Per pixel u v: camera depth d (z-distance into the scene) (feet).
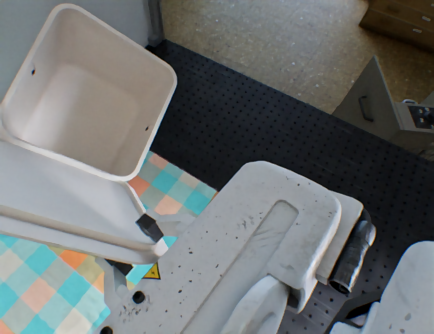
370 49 7.560
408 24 7.241
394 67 7.203
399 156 2.254
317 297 1.696
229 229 0.499
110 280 0.511
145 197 2.008
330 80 6.876
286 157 2.221
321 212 0.475
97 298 1.659
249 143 2.284
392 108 3.219
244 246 0.469
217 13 8.247
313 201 0.498
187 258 0.474
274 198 0.528
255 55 7.295
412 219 1.974
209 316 0.400
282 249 0.443
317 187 0.523
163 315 0.410
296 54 7.360
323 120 2.432
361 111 3.692
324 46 7.568
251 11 8.348
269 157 2.217
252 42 7.575
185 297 0.423
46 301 1.642
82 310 1.624
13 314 1.599
